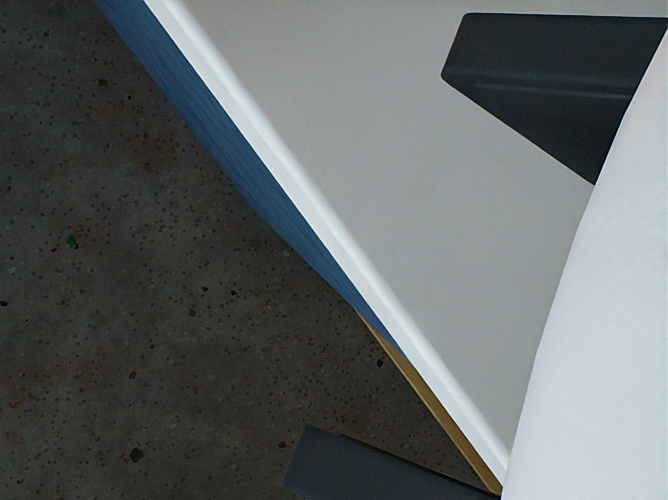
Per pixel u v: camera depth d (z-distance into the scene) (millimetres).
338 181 246
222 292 1212
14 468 1196
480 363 267
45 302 1163
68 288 1166
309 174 244
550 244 264
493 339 266
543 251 264
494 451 275
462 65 80
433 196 253
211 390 1236
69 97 1121
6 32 1091
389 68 243
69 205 1146
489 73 78
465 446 1199
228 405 1245
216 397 1239
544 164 259
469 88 83
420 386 1168
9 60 1098
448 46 246
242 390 1245
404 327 260
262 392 1252
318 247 748
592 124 79
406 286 257
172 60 737
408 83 245
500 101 82
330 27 238
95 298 1176
